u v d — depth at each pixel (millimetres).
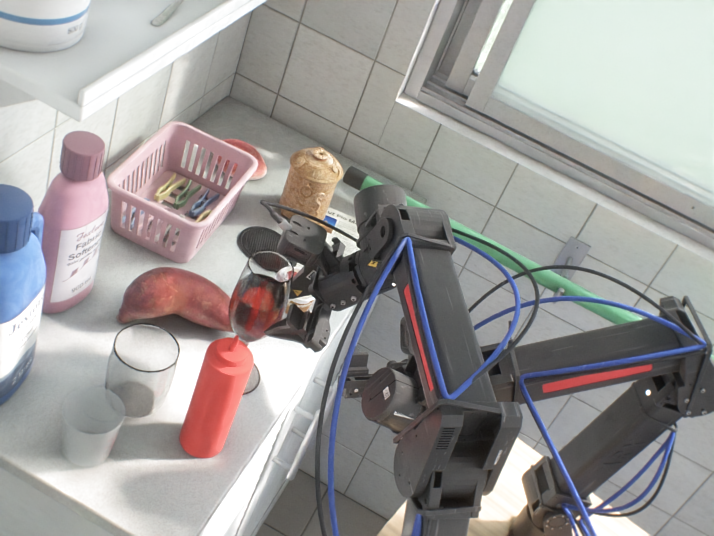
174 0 944
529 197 1649
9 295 997
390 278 1056
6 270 985
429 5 1541
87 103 769
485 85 1625
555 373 1009
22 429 1096
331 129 1735
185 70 1525
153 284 1226
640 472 1146
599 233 1632
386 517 2225
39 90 772
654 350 1024
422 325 926
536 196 1643
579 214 1628
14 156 1158
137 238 1381
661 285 1637
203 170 1518
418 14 1556
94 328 1243
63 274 1196
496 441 875
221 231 1468
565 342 1056
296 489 2214
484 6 1586
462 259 1769
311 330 1083
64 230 1143
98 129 1337
